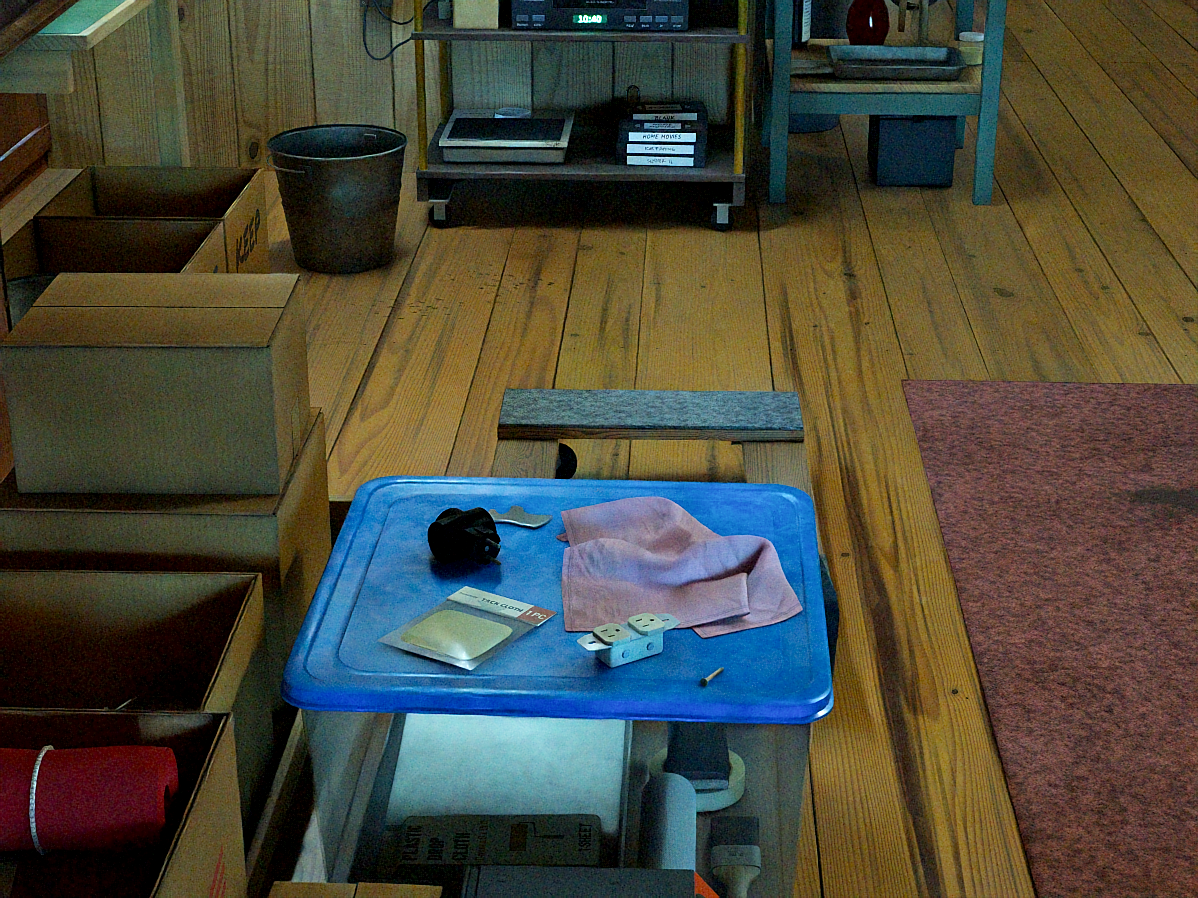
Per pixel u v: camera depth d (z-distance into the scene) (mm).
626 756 2224
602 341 3609
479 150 4222
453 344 3595
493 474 2815
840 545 2833
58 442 2168
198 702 2133
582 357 3533
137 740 1690
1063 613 2631
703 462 3104
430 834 2083
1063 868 2104
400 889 1756
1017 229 4246
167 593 2088
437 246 4137
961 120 4835
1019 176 4635
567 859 2042
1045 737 2345
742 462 3104
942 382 3404
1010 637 2570
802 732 2367
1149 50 5929
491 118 4378
